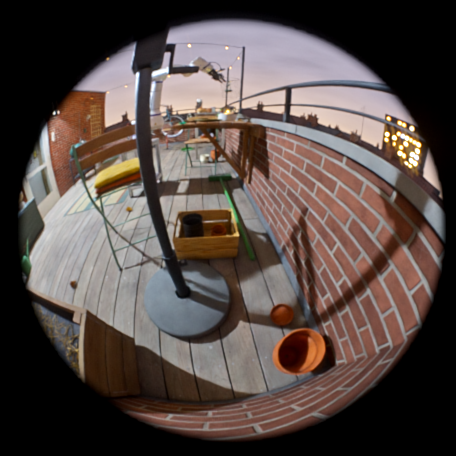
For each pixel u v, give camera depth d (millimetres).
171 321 592
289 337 493
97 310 577
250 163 1309
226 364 513
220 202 1472
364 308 320
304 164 627
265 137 971
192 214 967
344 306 420
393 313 191
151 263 905
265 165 1061
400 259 209
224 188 1609
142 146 272
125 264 870
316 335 452
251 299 772
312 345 456
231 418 155
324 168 503
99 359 201
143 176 320
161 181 1791
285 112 872
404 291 174
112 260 876
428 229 113
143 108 214
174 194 1607
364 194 338
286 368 416
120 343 368
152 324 611
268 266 943
